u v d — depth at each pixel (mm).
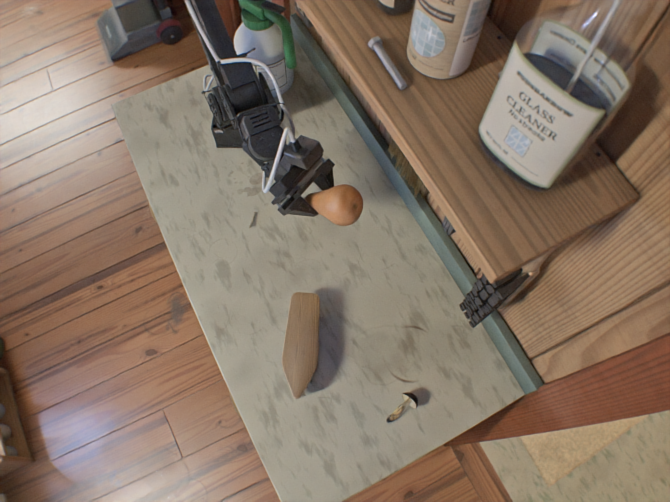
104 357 1821
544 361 836
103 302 1905
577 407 754
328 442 878
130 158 2163
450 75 532
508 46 562
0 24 2516
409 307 978
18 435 1680
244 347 944
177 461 1683
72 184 2111
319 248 1025
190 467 1675
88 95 2303
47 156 2168
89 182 2115
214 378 1799
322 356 939
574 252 637
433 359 938
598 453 1694
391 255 1020
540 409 883
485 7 456
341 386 917
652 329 552
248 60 799
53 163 2153
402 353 942
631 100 449
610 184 491
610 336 635
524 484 1658
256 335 953
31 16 2531
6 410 1713
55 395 1760
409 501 1639
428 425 890
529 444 1706
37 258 1973
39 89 2323
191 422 1736
